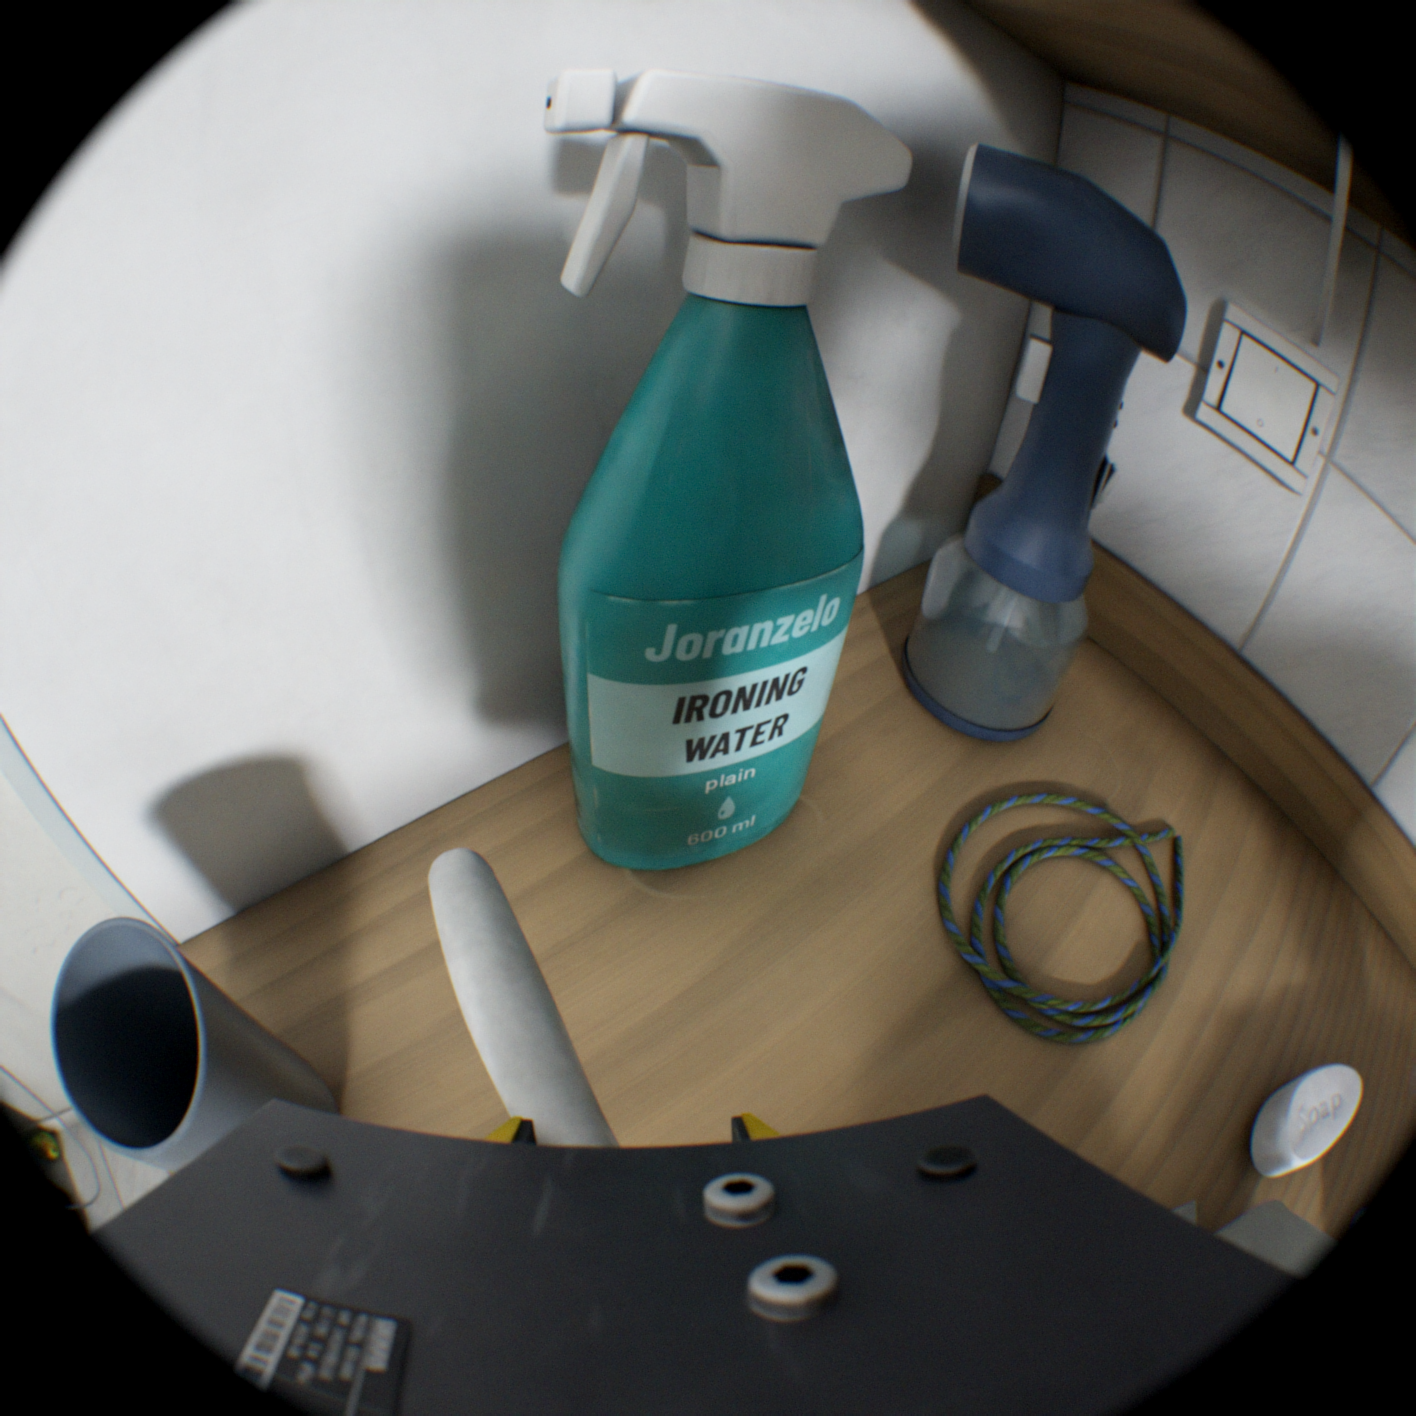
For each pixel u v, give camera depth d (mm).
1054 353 237
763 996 240
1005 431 420
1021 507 281
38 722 119
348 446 168
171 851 186
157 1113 110
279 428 148
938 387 346
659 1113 203
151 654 149
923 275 280
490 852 272
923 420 357
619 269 190
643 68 136
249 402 135
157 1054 128
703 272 139
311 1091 150
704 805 246
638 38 126
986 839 299
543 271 174
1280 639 301
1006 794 319
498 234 155
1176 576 356
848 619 226
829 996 242
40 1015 450
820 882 278
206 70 54
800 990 243
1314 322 194
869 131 115
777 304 141
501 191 145
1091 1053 219
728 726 220
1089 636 420
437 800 282
